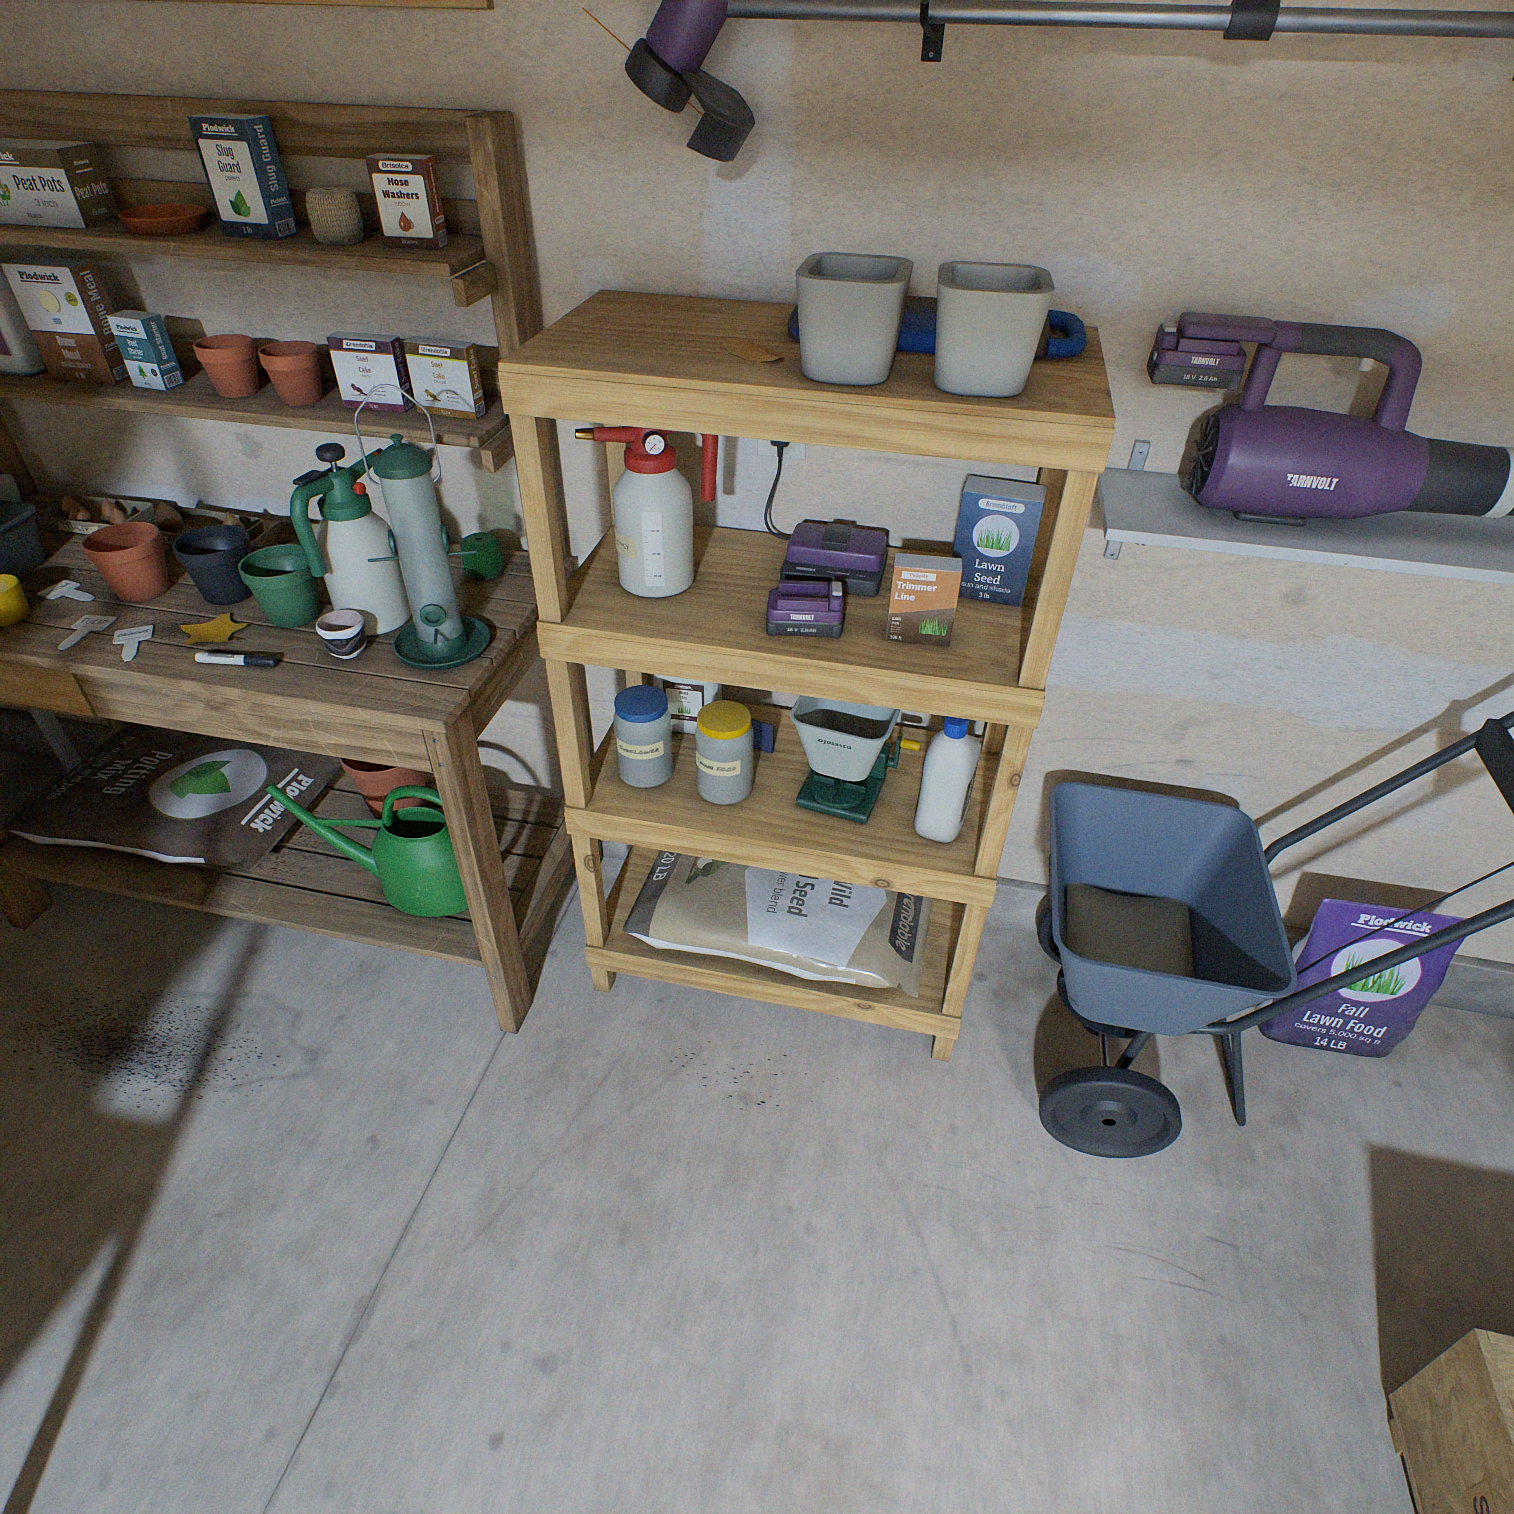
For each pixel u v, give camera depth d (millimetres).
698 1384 1529
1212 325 1286
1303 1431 1491
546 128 1466
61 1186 1761
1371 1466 1457
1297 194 1310
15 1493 1406
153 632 1654
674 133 1432
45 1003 2072
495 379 1682
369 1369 1538
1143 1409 1511
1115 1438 1480
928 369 1262
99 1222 1712
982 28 1275
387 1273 1652
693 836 1734
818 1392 1523
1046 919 2098
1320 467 1327
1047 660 1356
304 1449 1453
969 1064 1990
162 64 1532
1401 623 1644
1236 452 1343
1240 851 1793
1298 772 1870
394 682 1548
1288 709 1792
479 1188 1770
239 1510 1395
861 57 1324
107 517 1958
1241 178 1313
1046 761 1988
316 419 1606
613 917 2078
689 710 1896
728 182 1456
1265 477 1346
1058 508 1225
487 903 1773
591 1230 1714
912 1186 1786
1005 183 1377
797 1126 1876
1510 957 2034
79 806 2096
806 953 1896
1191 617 1722
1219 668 1771
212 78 1529
